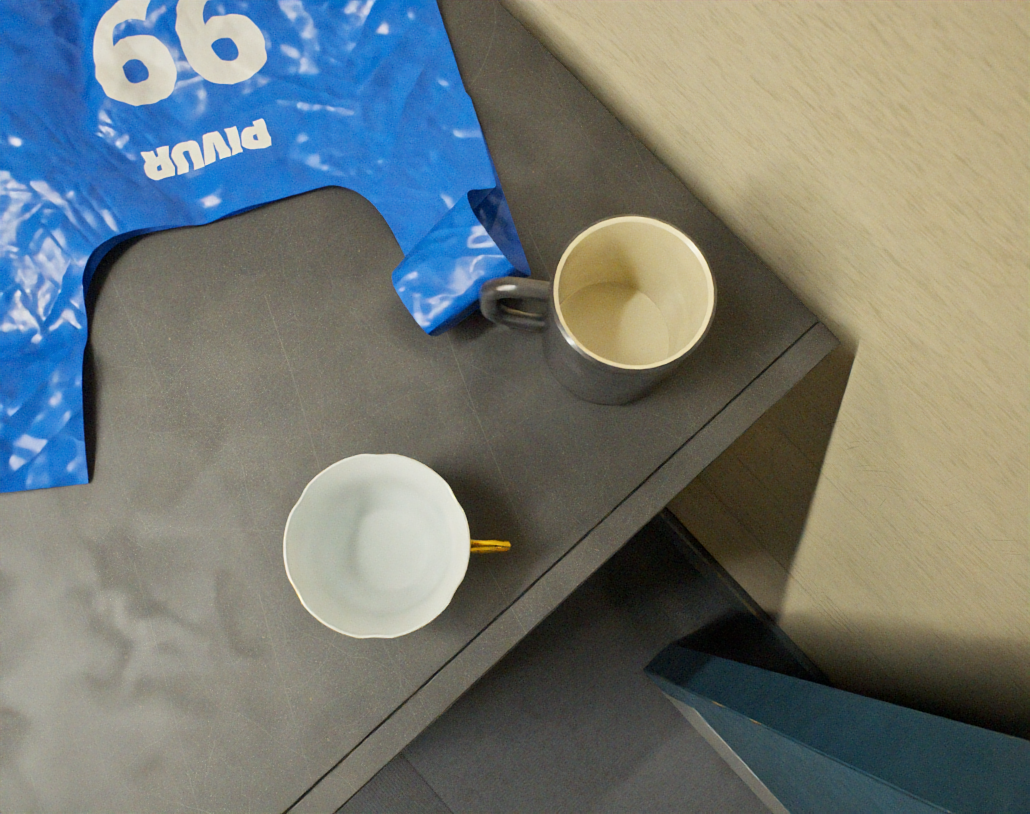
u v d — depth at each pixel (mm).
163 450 550
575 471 549
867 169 467
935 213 450
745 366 560
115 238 569
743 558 1215
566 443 552
